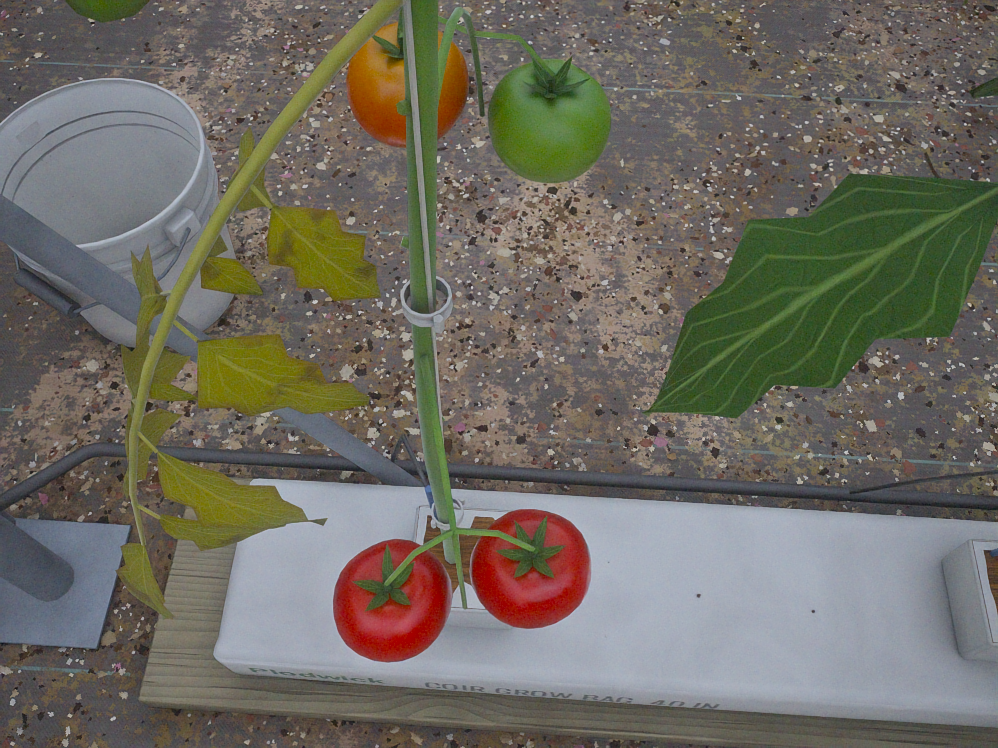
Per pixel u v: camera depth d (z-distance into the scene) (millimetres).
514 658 834
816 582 870
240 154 296
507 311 1176
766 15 1461
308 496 913
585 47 1423
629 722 890
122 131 1103
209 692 903
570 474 1002
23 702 935
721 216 1255
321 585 868
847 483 1057
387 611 474
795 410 1105
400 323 1167
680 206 1264
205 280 288
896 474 1063
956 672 828
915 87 1380
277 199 1269
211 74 1392
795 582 870
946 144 1322
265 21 1452
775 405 1108
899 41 1431
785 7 1471
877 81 1387
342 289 308
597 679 827
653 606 858
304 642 841
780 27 1447
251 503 349
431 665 832
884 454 1076
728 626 849
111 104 1068
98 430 1090
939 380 1126
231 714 930
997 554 810
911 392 1118
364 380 1125
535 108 462
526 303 1182
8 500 986
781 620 852
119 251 949
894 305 240
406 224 1247
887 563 879
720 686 824
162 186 1182
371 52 464
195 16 1458
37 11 1463
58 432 1089
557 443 1083
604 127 476
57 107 1046
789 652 837
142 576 413
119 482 1057
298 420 811
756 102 1364
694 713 894
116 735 920
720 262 1216
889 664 832
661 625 849
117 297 613
